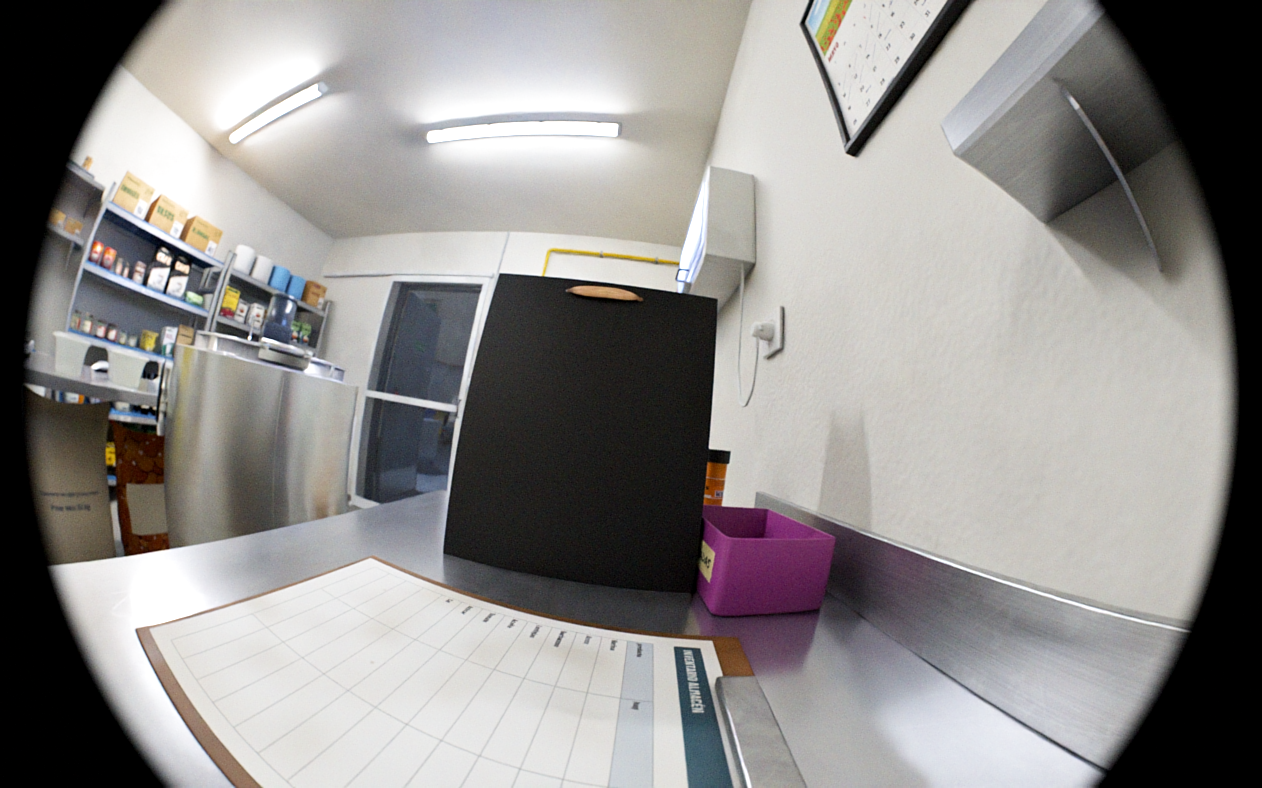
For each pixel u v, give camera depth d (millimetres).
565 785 79
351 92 1061
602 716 126
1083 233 73
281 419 507
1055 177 70
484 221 2557
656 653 192
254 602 105
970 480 177
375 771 55
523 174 1968
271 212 1795
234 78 532
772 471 567
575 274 2672
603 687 151
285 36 511
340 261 2687
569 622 222
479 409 339
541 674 154
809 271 498
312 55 714
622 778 86
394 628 154
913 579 195
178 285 884
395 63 970
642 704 139
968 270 188
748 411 740
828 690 145
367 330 2594
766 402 642
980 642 110
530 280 376
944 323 220
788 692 150
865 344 344
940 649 140
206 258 1061
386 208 2282
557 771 86
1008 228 139
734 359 901
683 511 326
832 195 416
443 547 304
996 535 140
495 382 346
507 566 304
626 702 140
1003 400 154
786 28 493
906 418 265
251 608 99
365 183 1909
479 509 316
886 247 302
